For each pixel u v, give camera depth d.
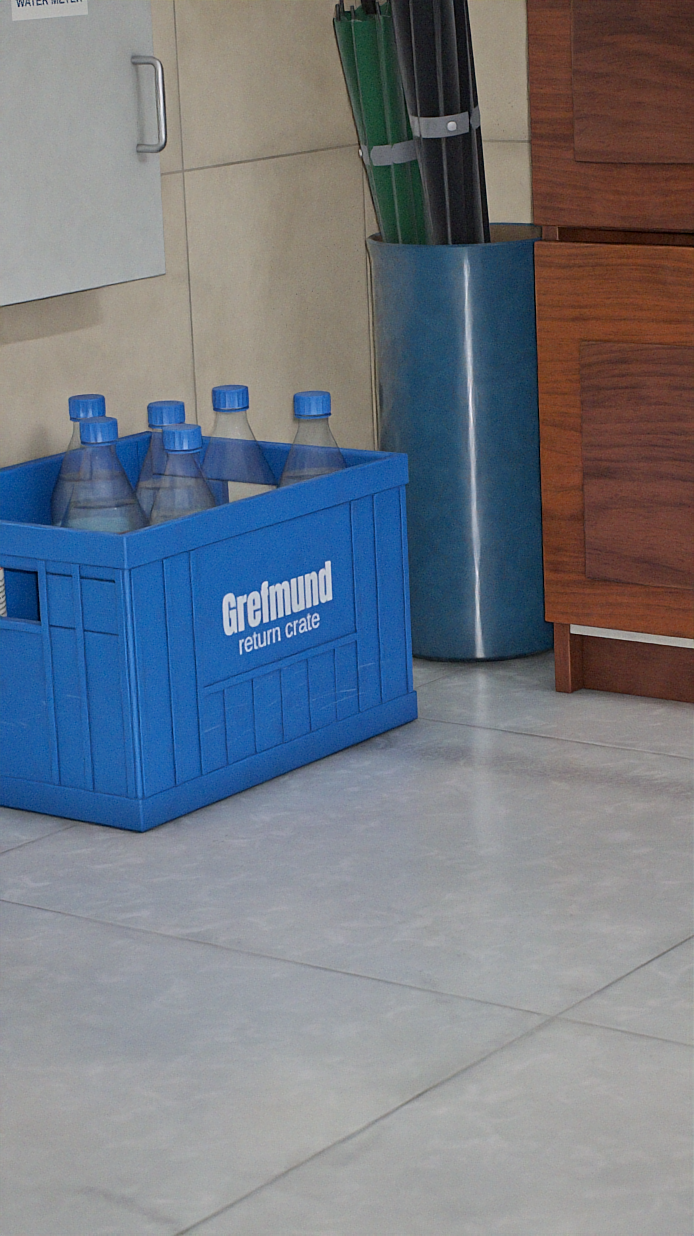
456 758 2.761
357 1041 2.093
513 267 3.011
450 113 2.949
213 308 3.094
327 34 3.200
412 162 3.016
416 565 3.093
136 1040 2.113
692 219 2.751
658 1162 1.874
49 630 2.593
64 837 2.579
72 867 2.498
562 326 2.857
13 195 2.698
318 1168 1.888
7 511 2.845
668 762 2.720
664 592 2.852
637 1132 1.921
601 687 2.968
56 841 2.569
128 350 2.994
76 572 2.559
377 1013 2.144
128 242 2.829
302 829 2.572
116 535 2.525
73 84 2.746
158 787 2.591
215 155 3.071
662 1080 2.002
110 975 2.243
